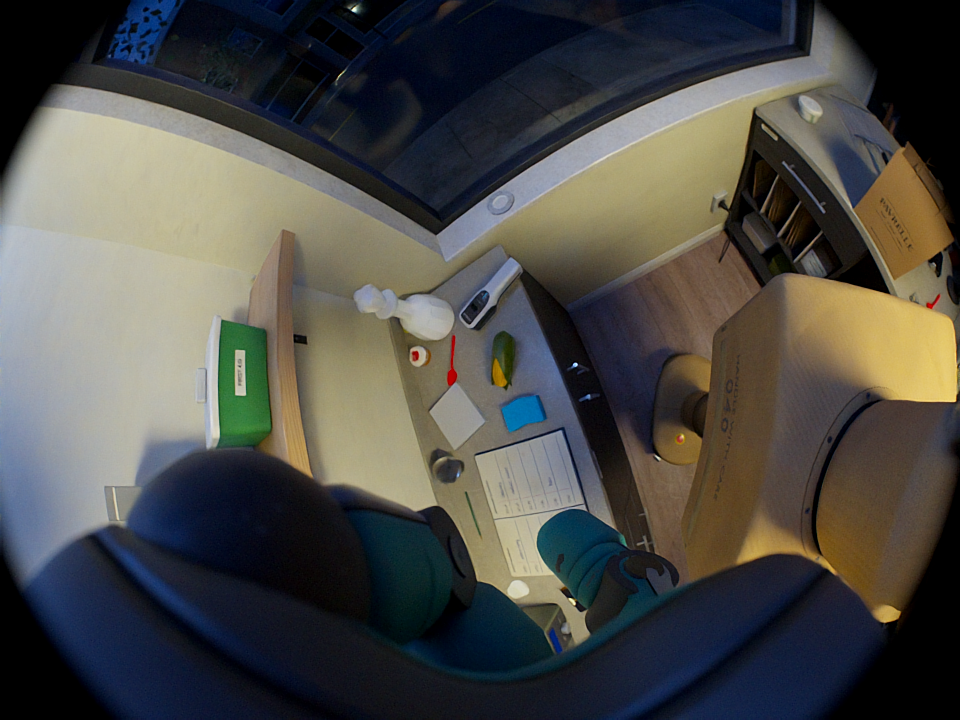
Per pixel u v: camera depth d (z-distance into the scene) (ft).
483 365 2.560
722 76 0.972
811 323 0.381
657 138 1.630
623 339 4.464
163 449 0.918
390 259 2.420
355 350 2.539
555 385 2.175
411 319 2.470
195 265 1.401
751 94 0.854
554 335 2.743
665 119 1.429
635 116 1.582
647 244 3.411
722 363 0.976
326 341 2.296
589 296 4.575
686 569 3.233
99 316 0.678
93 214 0.480
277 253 1.406
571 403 2.094
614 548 0.226
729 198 2.536
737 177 2.099
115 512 0.350
